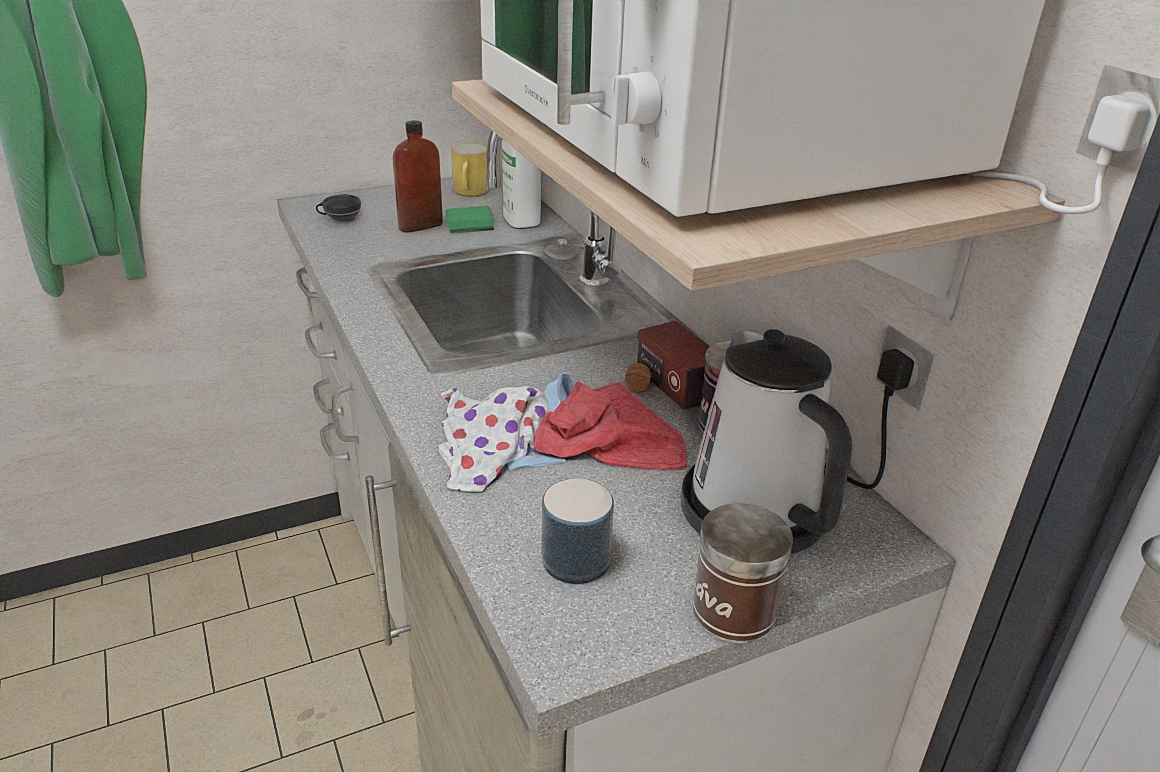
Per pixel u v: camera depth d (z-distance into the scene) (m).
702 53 0.681
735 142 0.732
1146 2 0.749
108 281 1.921
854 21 0.723
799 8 0.696
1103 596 0.971
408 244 1.795
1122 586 0.947
